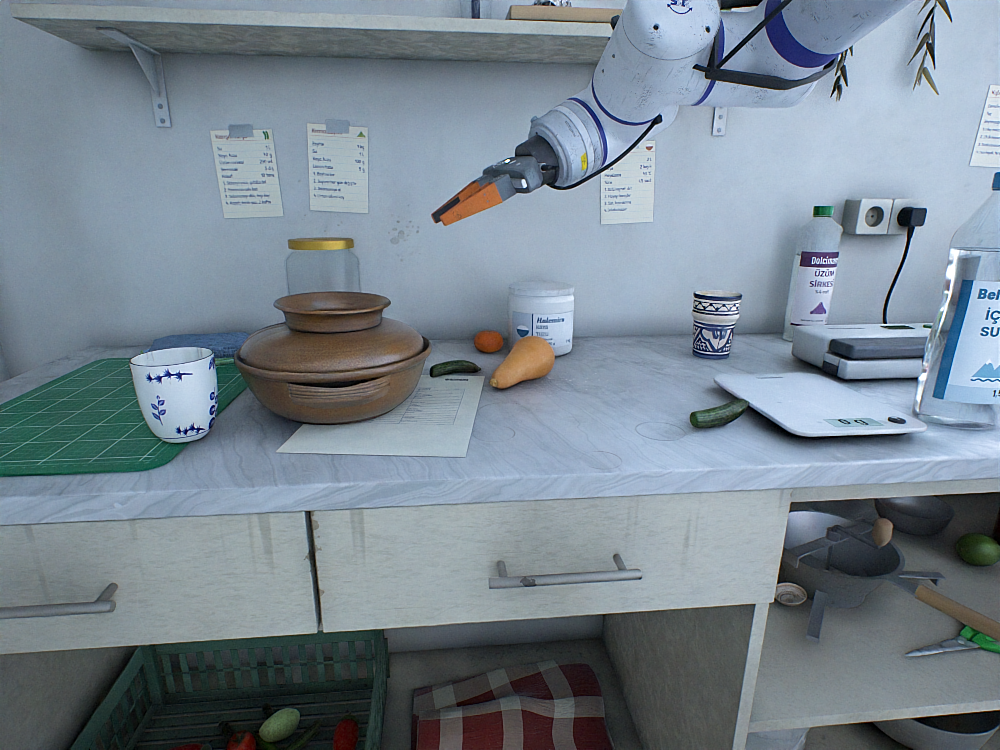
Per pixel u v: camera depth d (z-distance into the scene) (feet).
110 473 1.887
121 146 3.226
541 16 2.737
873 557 3.343
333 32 2.723
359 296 2.592
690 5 1.929
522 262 3.640
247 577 1.926
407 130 3.350
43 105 3.131
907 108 3.601
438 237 3.543
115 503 1.769
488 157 3.437
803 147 3.607
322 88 3.242
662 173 3.566
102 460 1.956
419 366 2.380
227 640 3.839
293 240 3.029
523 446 2.107
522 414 2.423
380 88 3.272
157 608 1.926
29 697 2.882
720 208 3.666
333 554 1.933
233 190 3.346
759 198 3.673
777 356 3.350
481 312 3.707
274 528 1.883
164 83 3.149
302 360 2.101
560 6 2.738
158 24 2.610
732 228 3.712
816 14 1.773
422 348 2.432
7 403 2.498
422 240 3.539
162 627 1.948
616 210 3.600
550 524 1.984
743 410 2.302
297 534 1.898
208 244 3.422
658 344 3.620
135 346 3.517
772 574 2.142
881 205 3.615
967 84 3.595
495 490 1.887
